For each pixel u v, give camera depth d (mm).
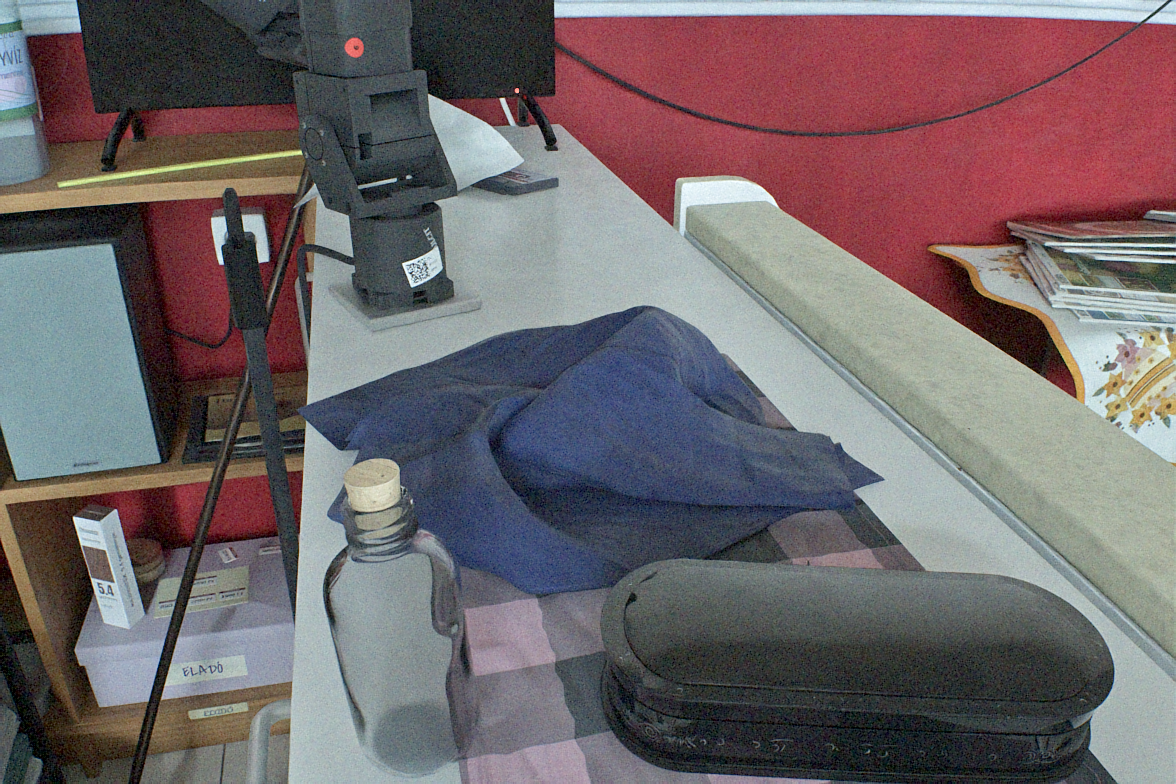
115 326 1006
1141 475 420
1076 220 1576
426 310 624
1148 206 1601
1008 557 399
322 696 324
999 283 1355
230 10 729
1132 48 1457
